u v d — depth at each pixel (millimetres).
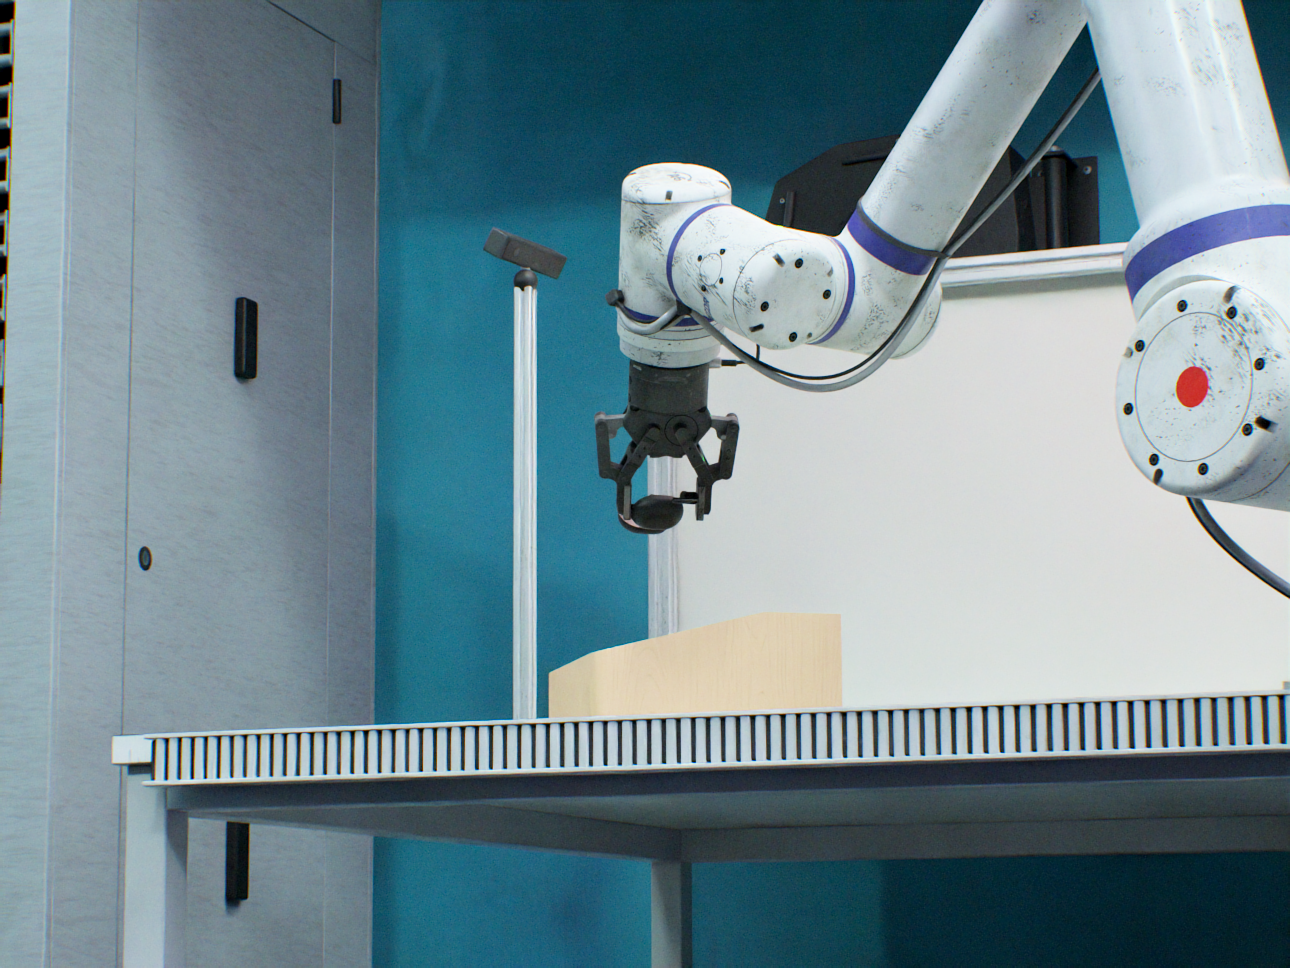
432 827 3128
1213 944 4099
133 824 2647
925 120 2721
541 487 4561
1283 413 2169
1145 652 3657
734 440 2909
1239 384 2190
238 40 3920
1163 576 3663
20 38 3565
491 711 4536
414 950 4524
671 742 2436
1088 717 2317
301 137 4066
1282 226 2244
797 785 2435
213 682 3756
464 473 4611
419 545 4620
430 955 4514
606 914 4422
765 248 2683
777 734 2405
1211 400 2208
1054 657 3697
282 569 3939
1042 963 4180
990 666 3724
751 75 4536
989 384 3778
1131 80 2332
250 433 3883
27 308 3506
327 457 4076
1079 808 3377
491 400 4612
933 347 3811
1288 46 4245
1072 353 3745
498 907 4485
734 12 4561
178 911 2646
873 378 3834
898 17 4464
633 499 4503
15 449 3483
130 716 3571
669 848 3745
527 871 4477
